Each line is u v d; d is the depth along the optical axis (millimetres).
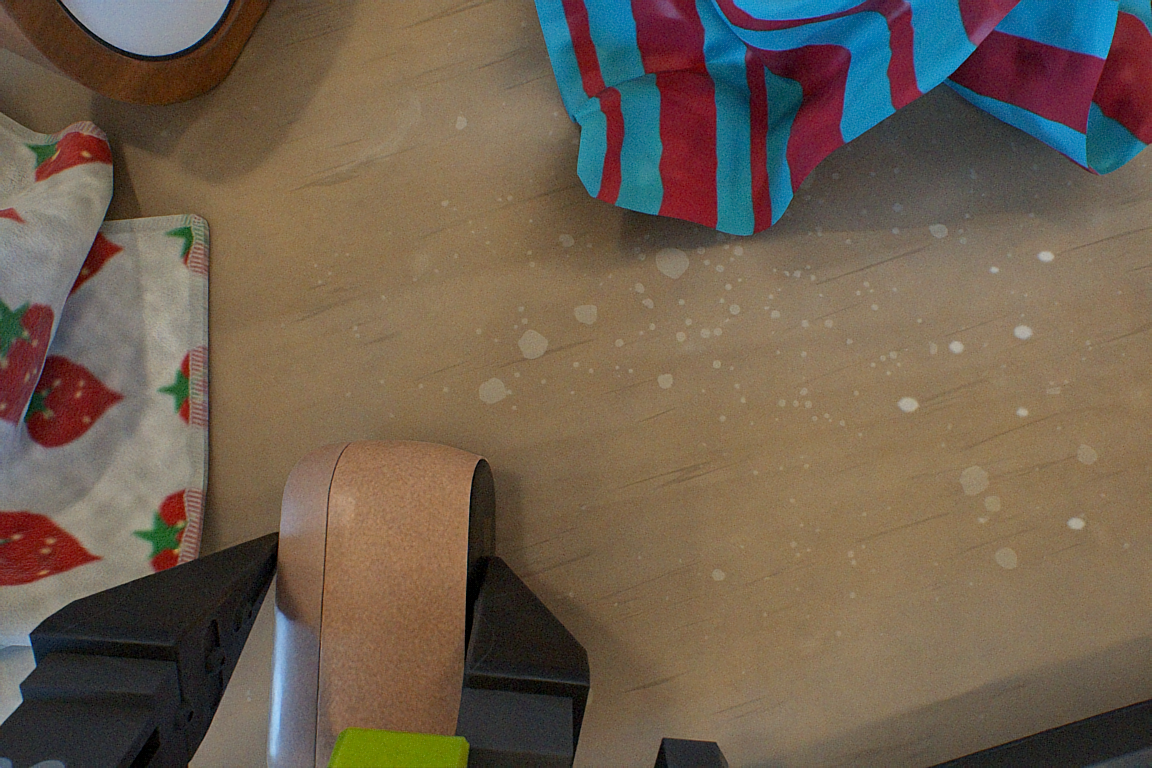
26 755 116
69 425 218
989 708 198
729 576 207
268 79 237
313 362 222
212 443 219
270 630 210
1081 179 219
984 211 219
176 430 216
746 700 201
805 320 217
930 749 197
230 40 232
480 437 216
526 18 236
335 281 225
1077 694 198
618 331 219
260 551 176
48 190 214
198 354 220
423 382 219
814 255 220
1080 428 208
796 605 204
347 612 172
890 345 214
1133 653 199
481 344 220
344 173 231
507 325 221
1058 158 221
